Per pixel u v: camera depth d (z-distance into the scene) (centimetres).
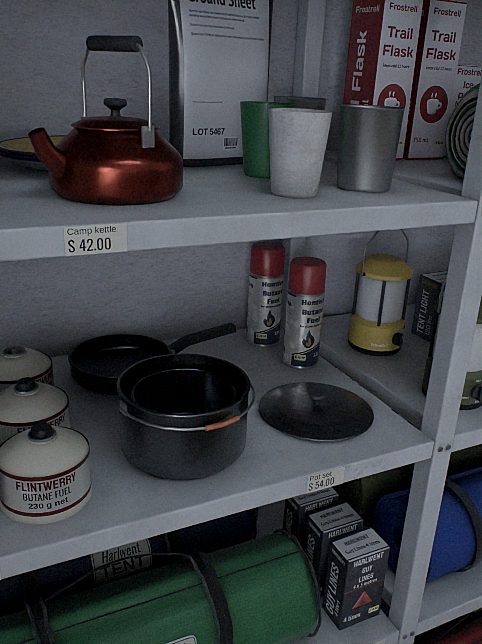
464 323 86.8
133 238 61.6
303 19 110.9
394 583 107.3
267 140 86.1
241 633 95.0
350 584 103.7
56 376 107.2
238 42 93.6
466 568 121.8
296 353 112.9
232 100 95.1
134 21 102.4
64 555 71.3
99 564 107.0
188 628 91.8
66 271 112.0
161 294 121.9
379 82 106.6
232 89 94.6
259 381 108.8
